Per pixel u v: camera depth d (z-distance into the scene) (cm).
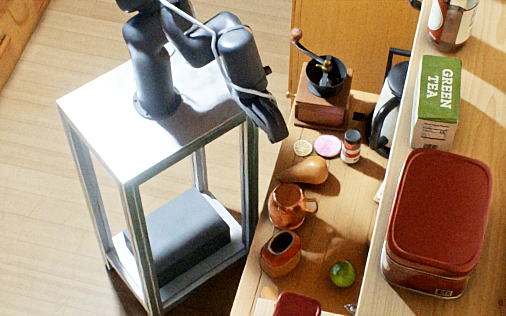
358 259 212.6
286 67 362.6
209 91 239.2
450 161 125.6
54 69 362.8
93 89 239.9
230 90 199.1
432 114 130.7
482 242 118.3
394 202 121.8
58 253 315.6
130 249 296.4
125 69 243.7
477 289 123.5
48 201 327.7
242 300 206.8
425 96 132.5
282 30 373.9
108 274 310.9
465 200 122.0
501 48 147.9
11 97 354.8
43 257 314.8
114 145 229.6
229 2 383.0
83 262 313.6
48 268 312.4
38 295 306.6
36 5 371.9
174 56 246.2
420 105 131.6
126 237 291.4
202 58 184.0
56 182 332.3
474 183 123.5
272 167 335.4
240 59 180.1
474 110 140.7
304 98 226.6
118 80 241.6
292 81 327.4
